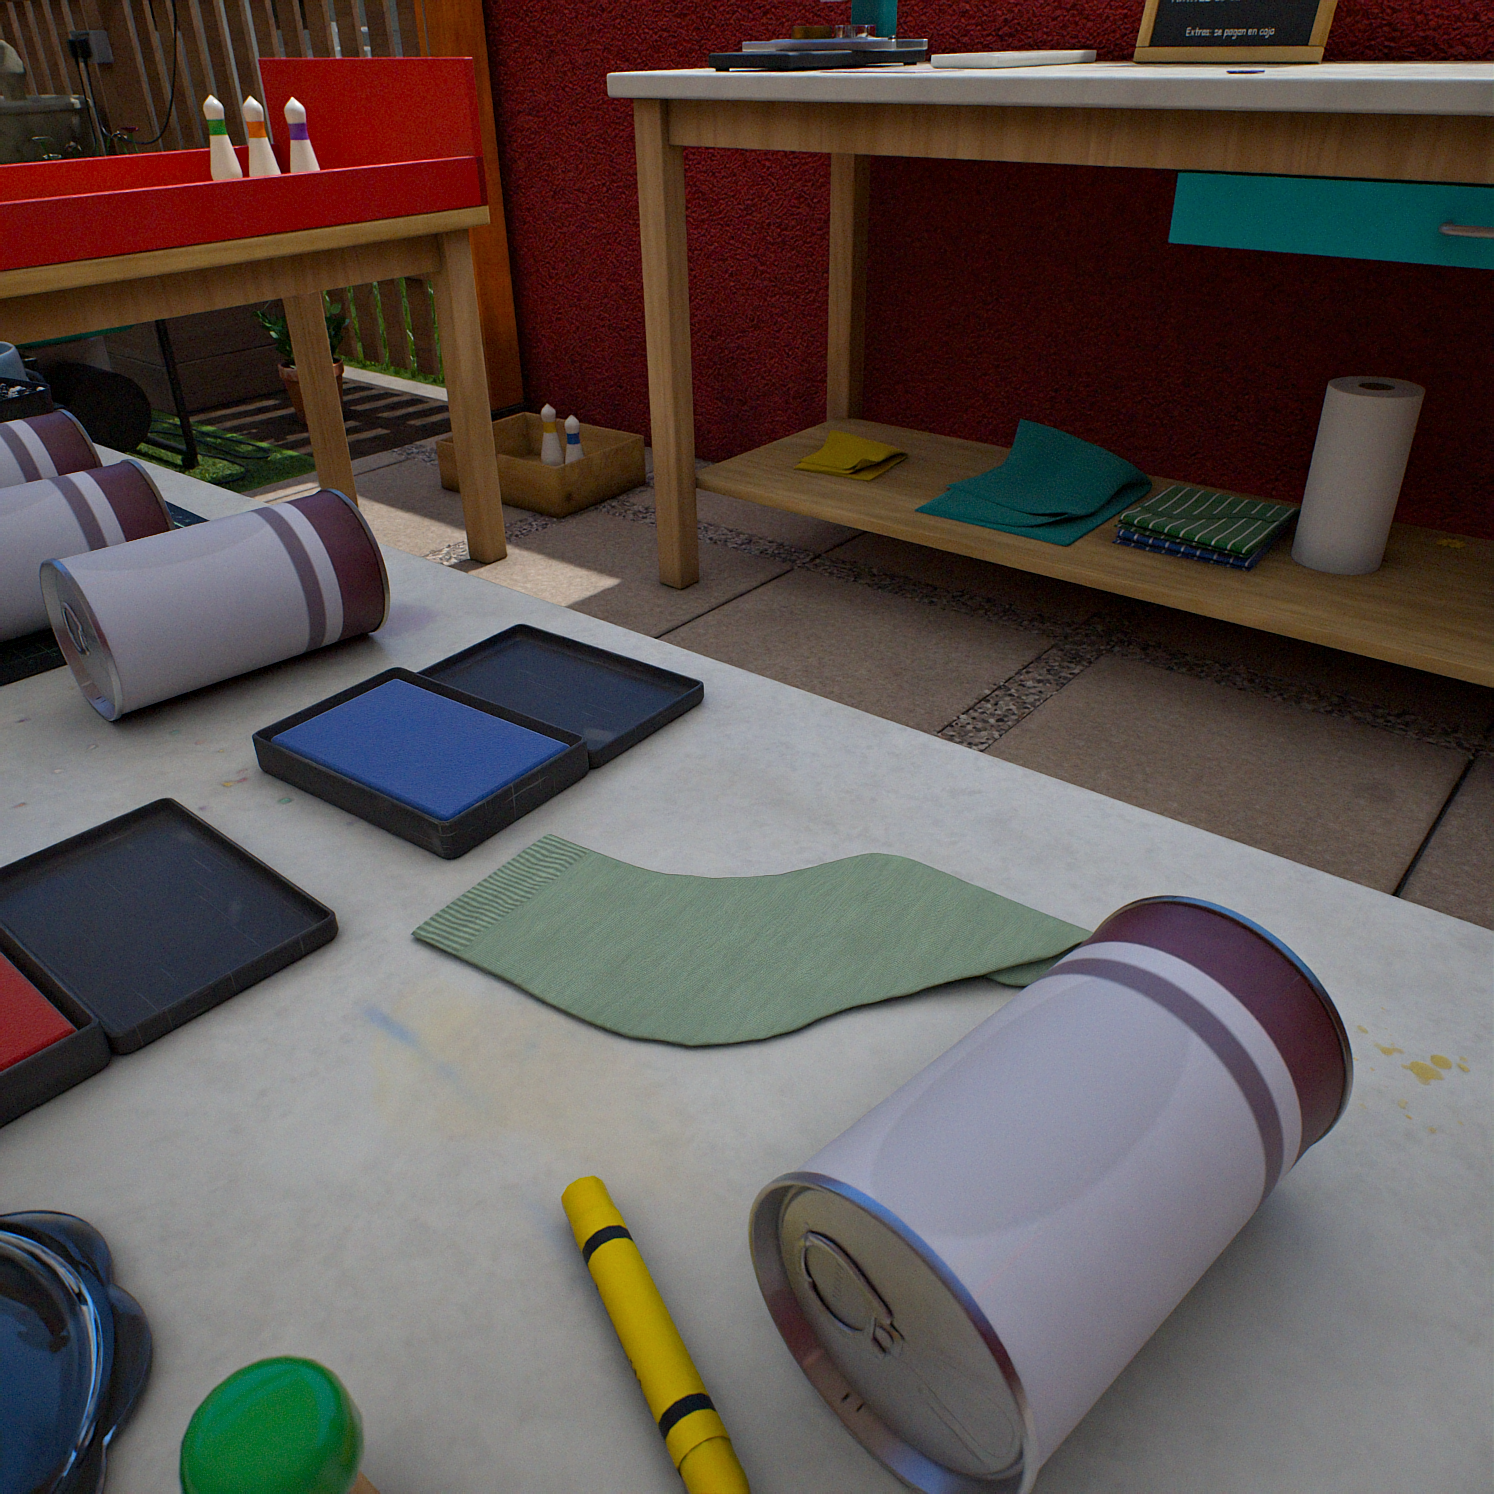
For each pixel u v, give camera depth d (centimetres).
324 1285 27.8
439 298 195.6
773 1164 30.6
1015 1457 21.3
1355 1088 32.5
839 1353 24.5
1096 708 167.3
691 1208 29.5
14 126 330.0
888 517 181.8
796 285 234.6
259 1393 18.9
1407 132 117.9
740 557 217.8
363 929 38.9
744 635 189.6
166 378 301.8
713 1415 23.9
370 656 56.1
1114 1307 21.7
